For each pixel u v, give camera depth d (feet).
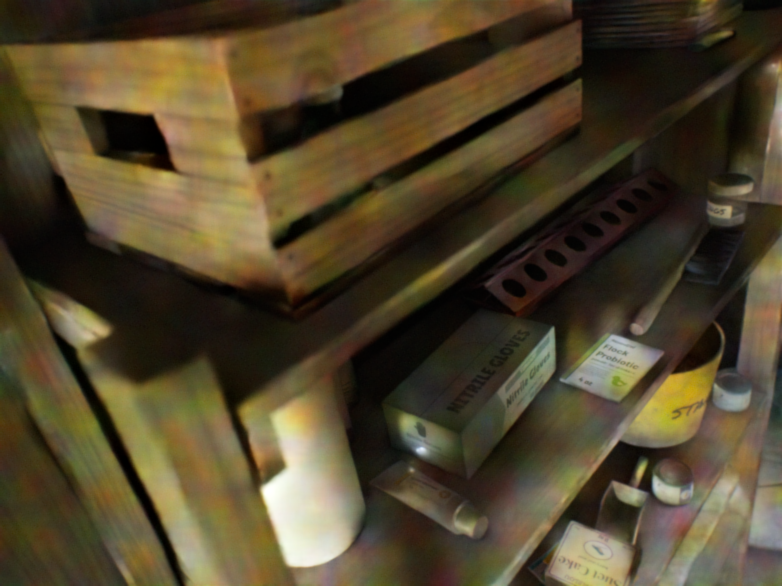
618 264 3.387
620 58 2.669
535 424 2.441
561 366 2.720
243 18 1.963
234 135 1.047
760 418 4.431
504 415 2.381
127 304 1.403
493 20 1.458
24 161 1.764
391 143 1.290
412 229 1.408
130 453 1.094
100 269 1.600
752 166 6.131
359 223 1.271
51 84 1.436
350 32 1.144
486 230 1.438
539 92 1.884
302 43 1.070
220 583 1.082
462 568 1.956
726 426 4.102
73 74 1.337
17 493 1.969
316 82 1.110
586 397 2.528
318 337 1.158
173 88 1.103
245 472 1.051
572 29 1.735
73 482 1.983
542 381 2.610
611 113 2.040
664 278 3.058
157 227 1.433
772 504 5.980
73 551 2.152
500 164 1.617
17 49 1.466
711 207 3.522
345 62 1.150
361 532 2.133
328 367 1.140
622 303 3.062
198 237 1.319
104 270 1.590
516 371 2.389
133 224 1.516
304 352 1.122
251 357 1.136
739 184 3.397
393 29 1.224
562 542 3.398
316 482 1.904
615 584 3.155
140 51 1.116
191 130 1.131
